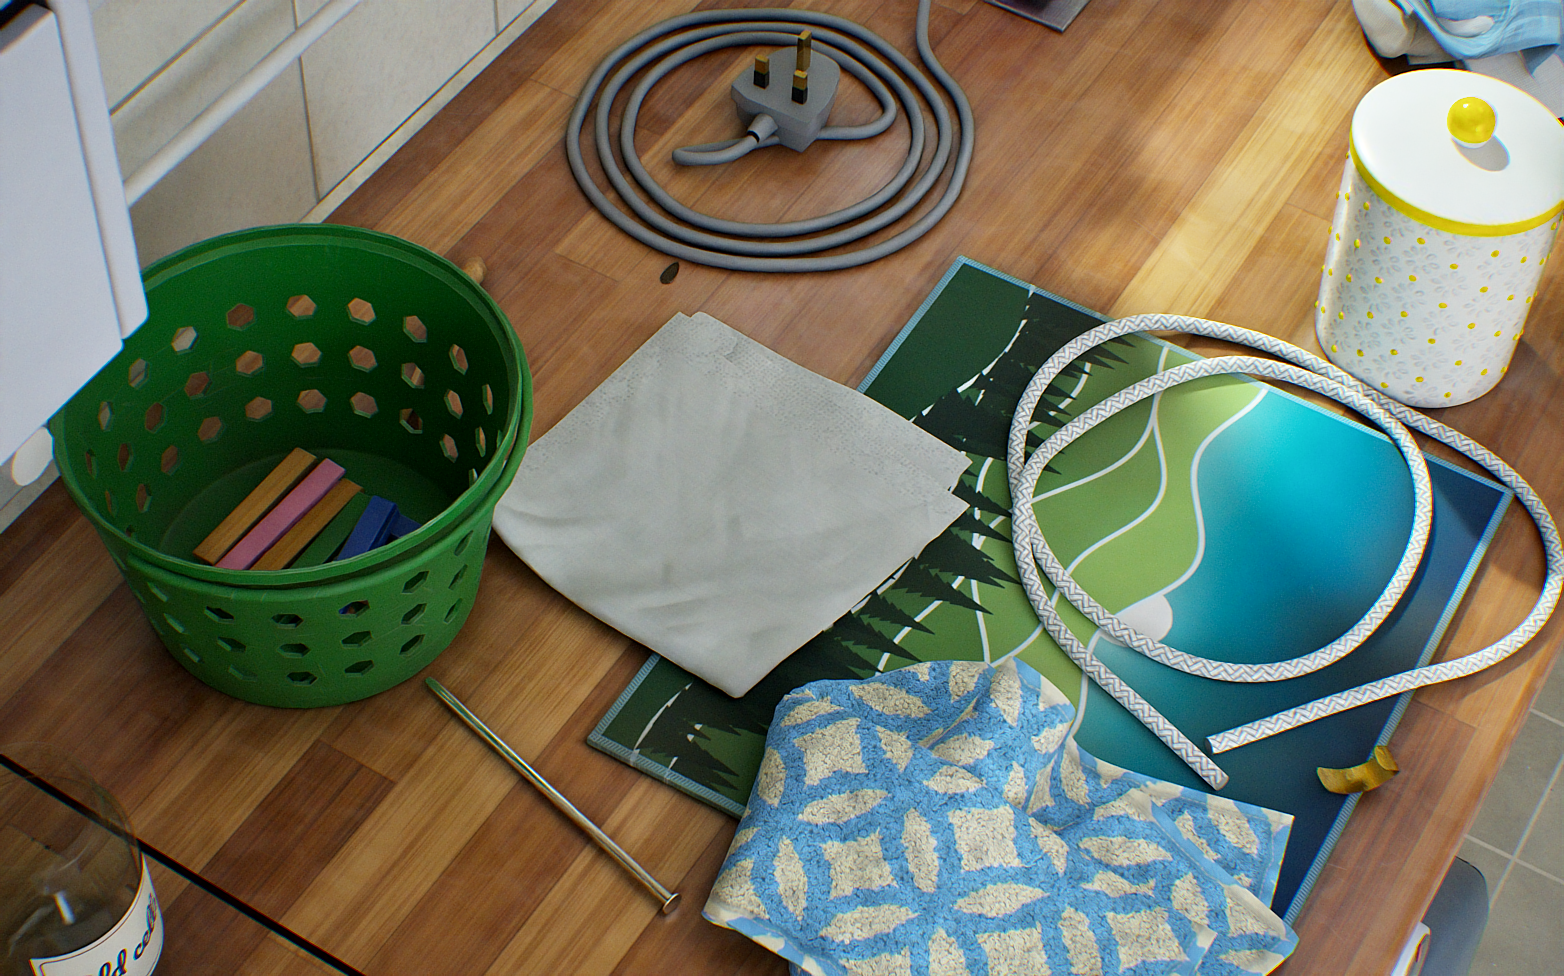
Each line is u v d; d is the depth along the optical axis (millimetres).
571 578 1150
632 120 1349
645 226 1307
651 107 1365
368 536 1128
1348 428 1225
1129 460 1209
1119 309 1278
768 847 1035
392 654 1094
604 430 1213
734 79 1380
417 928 1045
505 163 1335
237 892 1053
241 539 1137
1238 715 1117
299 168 1277
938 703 1103
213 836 1070
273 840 1070
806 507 1180
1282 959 1029
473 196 1318
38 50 585
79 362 651
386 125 1332
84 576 1156
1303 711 1110
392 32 1298
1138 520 1186
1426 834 1085
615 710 1112
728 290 1280
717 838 1077
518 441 1067
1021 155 1348
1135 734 1110
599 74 1371
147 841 1068
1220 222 1320
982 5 1426
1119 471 1204
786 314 1270
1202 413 1229
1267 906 1050
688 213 1305
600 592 1144
